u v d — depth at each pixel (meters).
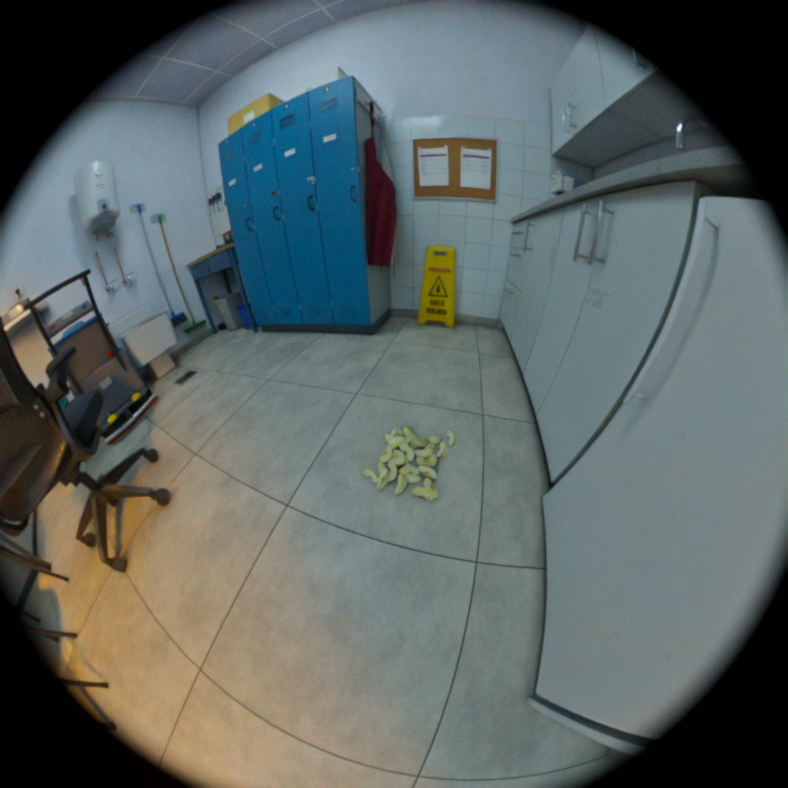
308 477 0.699
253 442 0.821
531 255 0.833
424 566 0.476
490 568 0.450
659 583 0.098
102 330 0.600
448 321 1.639
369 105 0.565
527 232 0.768
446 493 0.639
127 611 0.214
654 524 0.151
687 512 0.102
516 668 0.236
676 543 0.101
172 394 1.156
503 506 0.583
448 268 1.428
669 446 0.161
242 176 0.874
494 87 0.432
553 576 0.345
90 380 0.589
